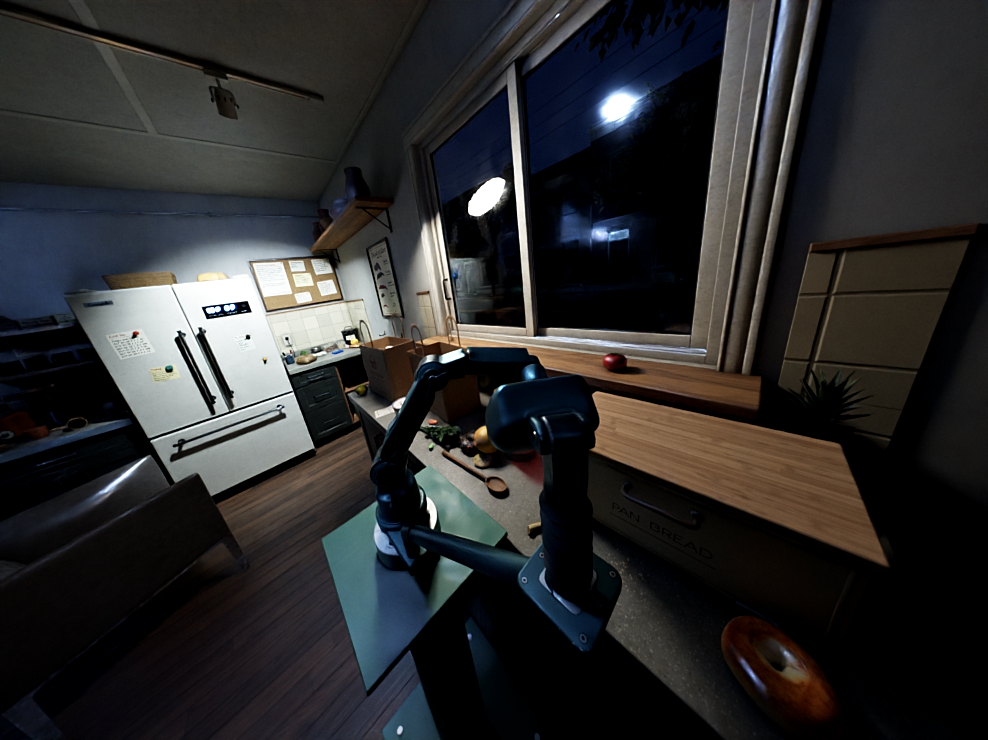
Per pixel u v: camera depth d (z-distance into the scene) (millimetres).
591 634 161
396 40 1172
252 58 1149
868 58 425
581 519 155
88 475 1688
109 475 1446
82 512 1306
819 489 366
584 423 148
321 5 986
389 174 1626
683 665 356
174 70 1147
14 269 1775
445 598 458
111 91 1199
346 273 2895
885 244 457
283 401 2276
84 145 1506
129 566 1112
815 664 316
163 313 1754
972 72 373
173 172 1911
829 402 487
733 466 424
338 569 536
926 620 542
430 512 581
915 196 429
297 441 2389
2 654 863
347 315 3239
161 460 1836
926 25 386
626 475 474
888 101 423
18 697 888
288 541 1661
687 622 396
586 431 145
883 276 467
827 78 456
